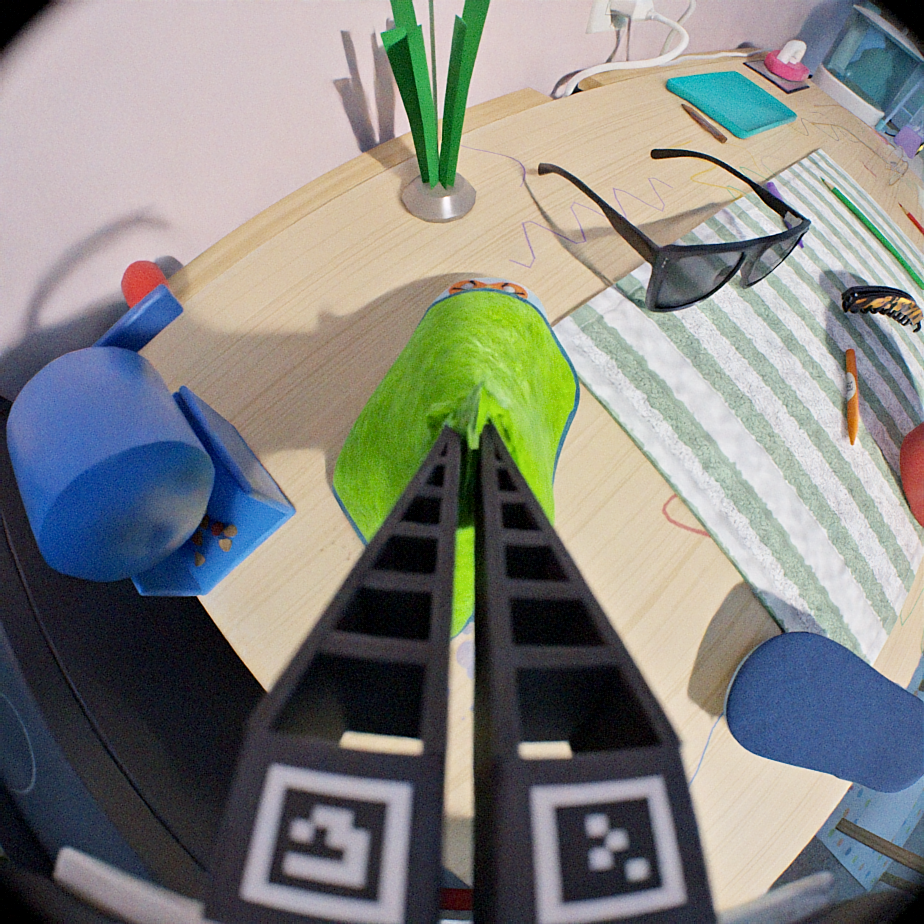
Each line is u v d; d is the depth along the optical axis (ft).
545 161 0.872
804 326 0.776
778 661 0.515
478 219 0.805
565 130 0.918
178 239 0.725
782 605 0.615
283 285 0.746
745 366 0.733
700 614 0.621
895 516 0.666
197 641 0.762
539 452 0.460
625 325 0.738
